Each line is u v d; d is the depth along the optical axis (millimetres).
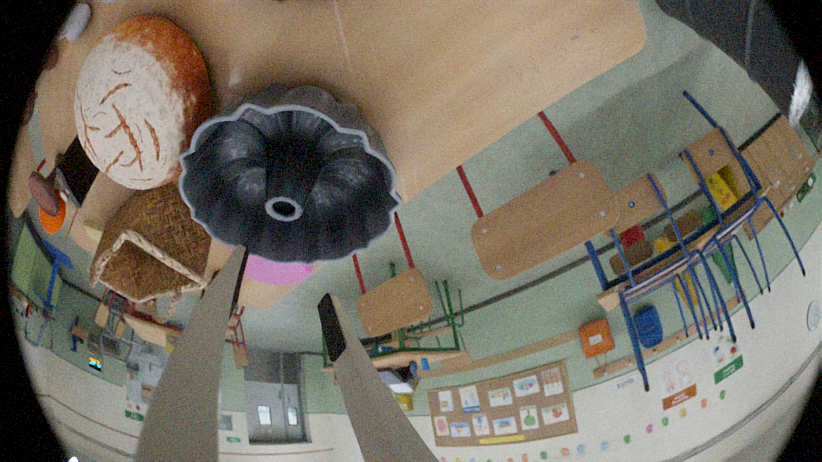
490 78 270
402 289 816
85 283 1485
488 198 1536
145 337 1320
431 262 2146
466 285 2746
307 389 4733
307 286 2221
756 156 976
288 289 682
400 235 851
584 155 1299
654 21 549
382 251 1880
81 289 1579
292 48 201
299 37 193
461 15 201
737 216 557
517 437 2410
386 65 243
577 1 175
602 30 202
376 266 2065
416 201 1467
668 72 763
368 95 271
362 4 179
